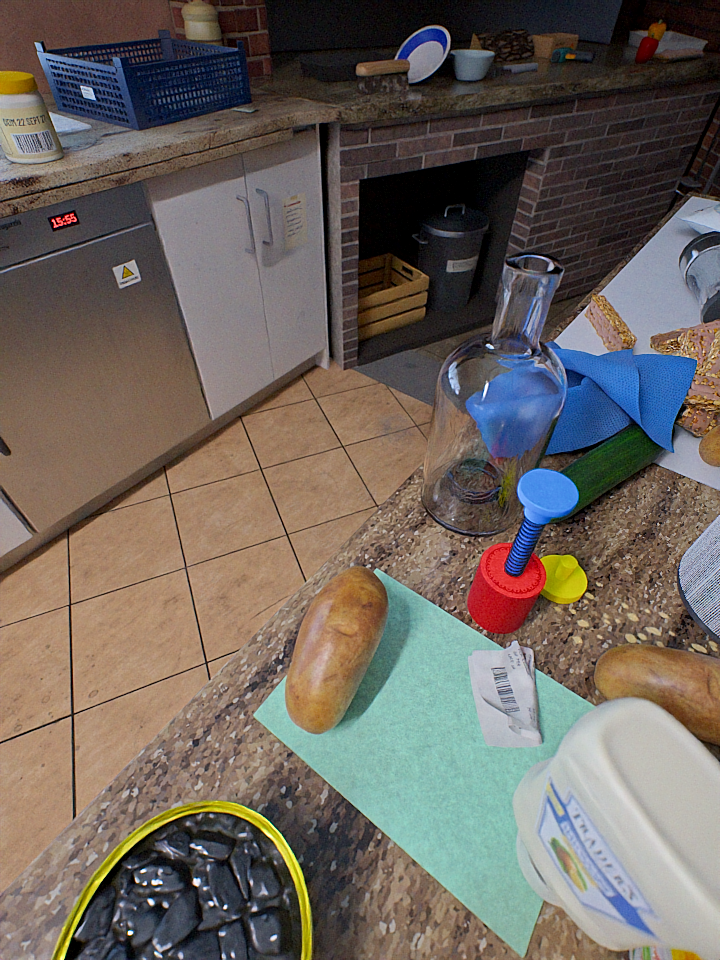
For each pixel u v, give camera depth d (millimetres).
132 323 1273
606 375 438
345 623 293
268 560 1431
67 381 1208
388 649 341
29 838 985
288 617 360
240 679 329
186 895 224
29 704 1153
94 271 1140
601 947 246
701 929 146
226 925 218
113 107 1173
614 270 767
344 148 1505
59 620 1294
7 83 898
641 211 2426
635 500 445
